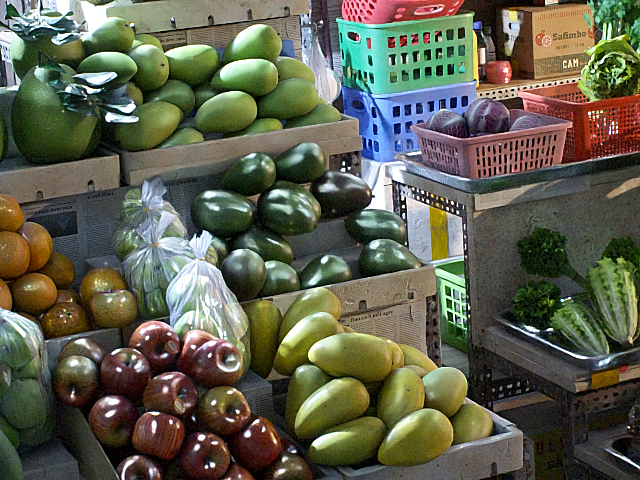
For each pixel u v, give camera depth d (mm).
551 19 5597
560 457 4047
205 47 3381
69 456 2759
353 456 2742
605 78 3847
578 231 3846
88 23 3555
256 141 3330
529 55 5621
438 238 5161
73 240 3246
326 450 2738
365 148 5135
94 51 3345
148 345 2808
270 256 3181
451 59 5066
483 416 2892
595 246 3876
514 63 5727
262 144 3337
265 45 3381
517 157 3749
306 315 2973
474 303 3774
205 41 3574
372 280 3153
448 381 2879
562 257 3710
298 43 3669
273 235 3195
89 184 3207
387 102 5002
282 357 2882
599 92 3895
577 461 3497
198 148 3279
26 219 3196
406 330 3242
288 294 3084
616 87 3834
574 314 3540
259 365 2992
